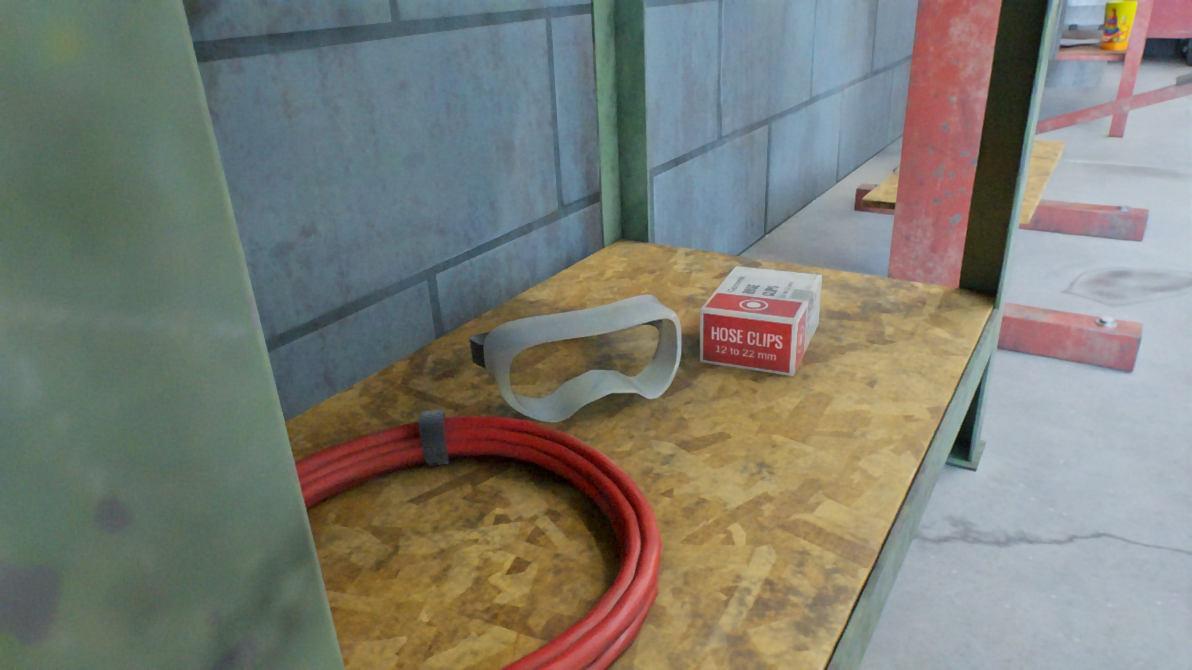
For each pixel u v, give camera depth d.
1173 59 3.695
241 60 0.581
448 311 0.823
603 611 0.392
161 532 0.071
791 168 1.619
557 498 0.516
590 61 0.953
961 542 0.728
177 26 0.064
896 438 0.562
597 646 0.373
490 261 0.866
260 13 0.587
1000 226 0.770
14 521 0.061
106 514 0.067
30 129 0.057
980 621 0.641
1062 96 2.907
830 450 0.552
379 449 0.540
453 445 0.551
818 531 0.474
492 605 0.431
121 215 0.063
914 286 0.819
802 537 0.470
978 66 0.962
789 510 0.494
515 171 0.872
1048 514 0.759
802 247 1.501
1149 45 3.826
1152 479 0.801
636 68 0.915
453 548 0.475
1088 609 0.647
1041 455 0.848
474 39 0.780
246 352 0.075
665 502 0.507
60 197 0.059
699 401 0.623
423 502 0.519
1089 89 3.023
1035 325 1.043
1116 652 0.607
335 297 0.695
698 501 0.506
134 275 0.065
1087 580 0.677
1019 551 0.714
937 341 0.700
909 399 0.611
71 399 0.063
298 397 0.683
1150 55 3.839
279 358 0.659
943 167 1.026
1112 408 0.927
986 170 0.758
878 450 0.549
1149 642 0.614
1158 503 0.766
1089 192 1.750
